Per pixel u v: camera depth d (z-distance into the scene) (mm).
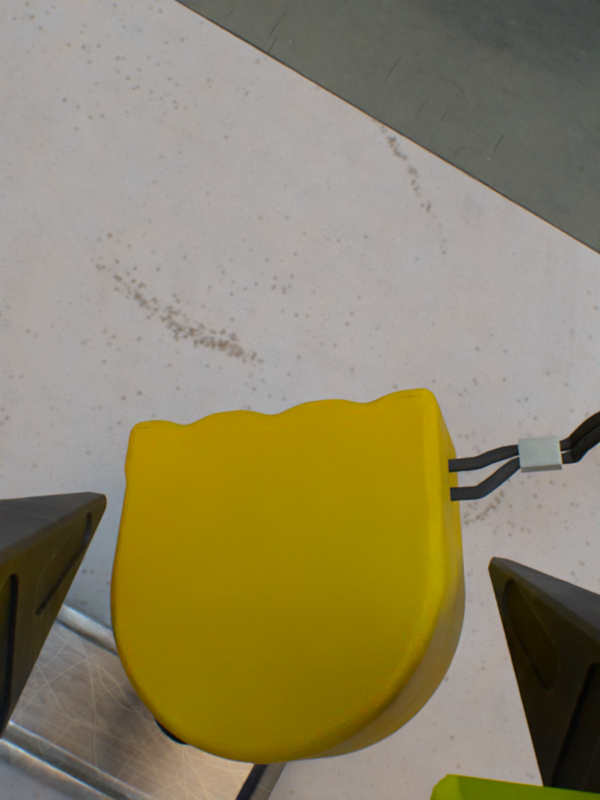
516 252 318
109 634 272
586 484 309
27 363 292
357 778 286
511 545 303
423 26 1202
